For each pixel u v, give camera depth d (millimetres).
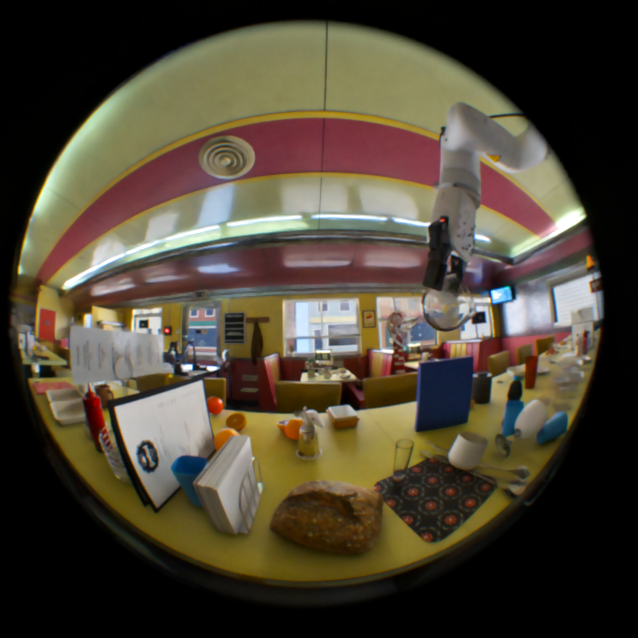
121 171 826
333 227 2539
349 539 107
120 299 3539
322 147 1197
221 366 3273
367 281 3393
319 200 1959
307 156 1303
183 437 288
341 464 358
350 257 3079
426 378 467
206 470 183
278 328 3344
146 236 2094
